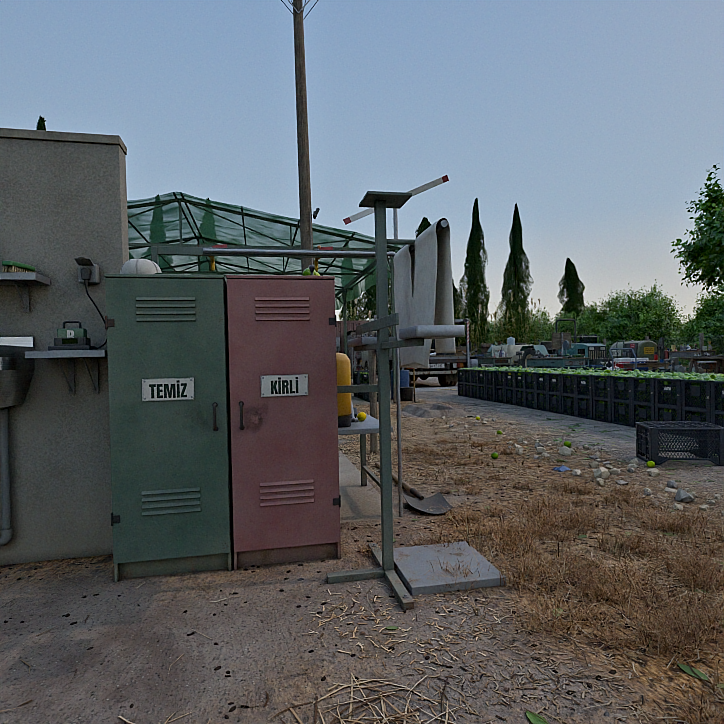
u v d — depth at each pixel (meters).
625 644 1.591
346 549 2.419
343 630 1.704
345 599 1.919
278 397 2.221
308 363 2.244
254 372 2.199
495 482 3.581
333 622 1.756
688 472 3.797
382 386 2.090
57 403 2.374
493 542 2.467
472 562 2.153
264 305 2.201
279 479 2.225
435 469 4.051
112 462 2.093
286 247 9.483
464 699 1.348
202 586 2.063
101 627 1.763
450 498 3.241
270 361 2.212
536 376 8.233
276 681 1.443
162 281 2.123
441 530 2.539
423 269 1.990
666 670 1.460
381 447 2.095
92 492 2.408
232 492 2.209
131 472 2.107
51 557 2.377
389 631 1.691
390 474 2.101
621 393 6.295
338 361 2.917
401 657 1.546
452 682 1.423
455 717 1.287
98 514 2.414
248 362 2.194
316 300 2.248
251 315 2.194
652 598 1.791
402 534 2.606
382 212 2.082
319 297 2.251
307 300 2.237
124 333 2.096
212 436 2.168
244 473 2.196
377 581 2.067
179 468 2.144
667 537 2.406
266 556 2.269
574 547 2.382
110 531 2.425
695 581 1.949
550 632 1.665
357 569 2.188
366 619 1.766
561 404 7.576
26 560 2.357
